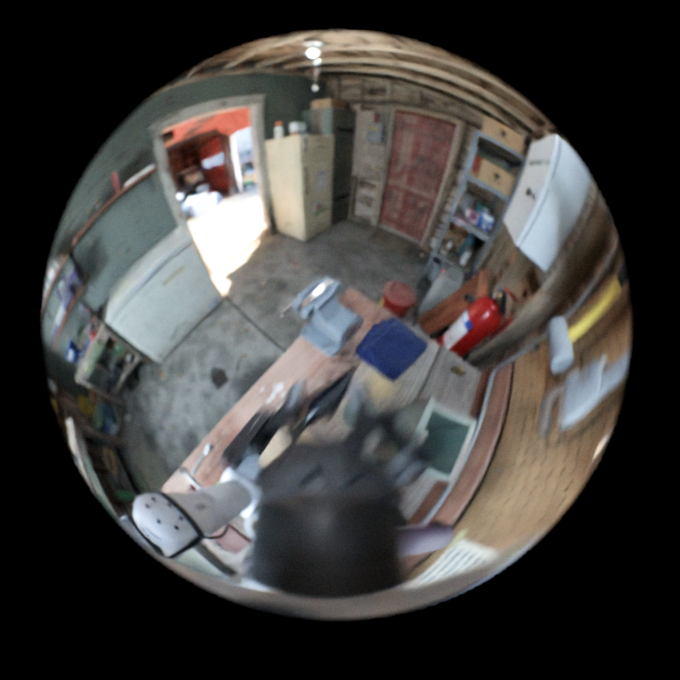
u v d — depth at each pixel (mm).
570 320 151
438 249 1561
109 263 662
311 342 527
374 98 1005
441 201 1743
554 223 177
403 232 2546
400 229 2535
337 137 1462
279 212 2144
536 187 178
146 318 968
